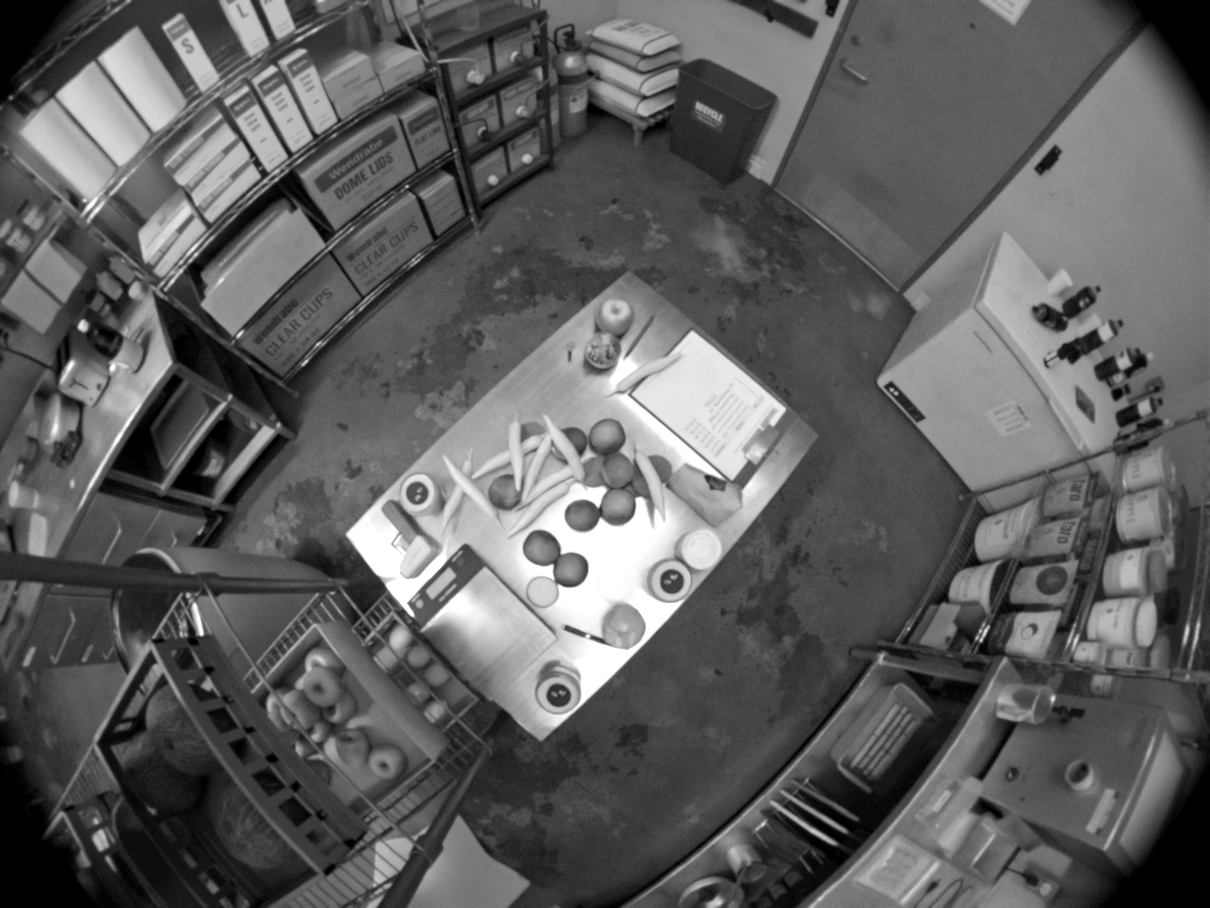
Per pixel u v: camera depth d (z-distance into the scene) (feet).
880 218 6.320
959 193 4.739
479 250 6.893
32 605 2.134
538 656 2.603
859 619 5.524
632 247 7.000
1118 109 1.817
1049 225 3.738
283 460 5.817
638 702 5.178
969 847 2.042
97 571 0.755
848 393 6.464
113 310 3.168
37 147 1.042
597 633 2.815
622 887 4.283
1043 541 3.576
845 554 5.783
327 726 2.088
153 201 3.071
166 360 3.082
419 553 2.775
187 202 2.901
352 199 4.574
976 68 3.038
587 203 7.245
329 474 5.804
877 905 1.943
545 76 5.384
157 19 1.571
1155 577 1.728
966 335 4.408
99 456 2.757
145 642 2.202
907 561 5.767
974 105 3.487
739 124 6.088
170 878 0.724
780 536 5.832
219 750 0.839
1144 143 1.779
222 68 2.636
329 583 2.411
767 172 7.440
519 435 3.030
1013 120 3.163
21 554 0.475
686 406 3.252
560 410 3.219
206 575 1.342
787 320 6.759
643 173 7.524
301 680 2.283
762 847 3.843
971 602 4.564
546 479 2.999
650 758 4.954
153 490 3.778
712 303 6.767
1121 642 1.788
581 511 2.804
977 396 4.826
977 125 3.681
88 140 1.431
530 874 4.308
